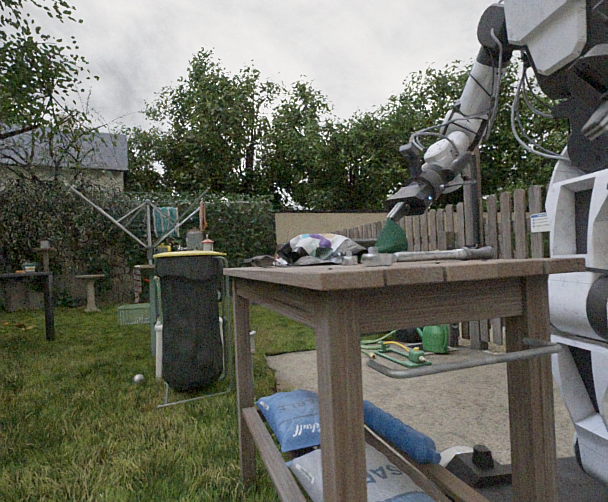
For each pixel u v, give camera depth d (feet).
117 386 7.664
